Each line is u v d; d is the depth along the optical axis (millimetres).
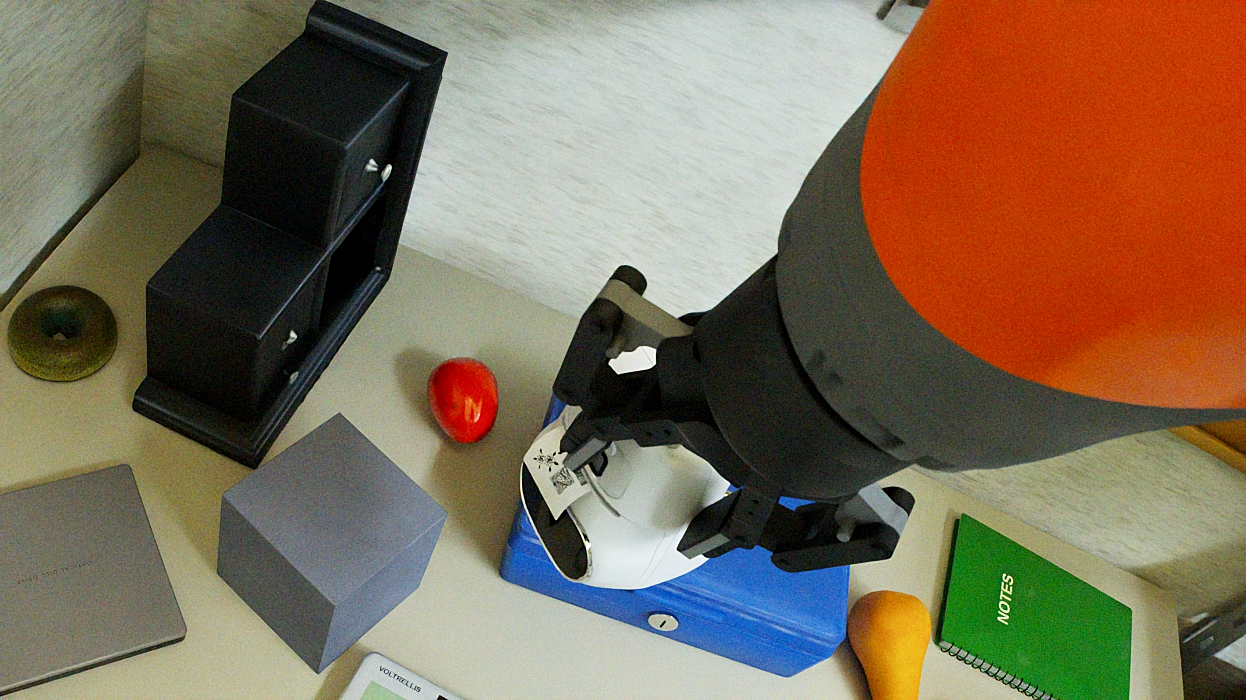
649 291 923
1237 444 882
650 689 769
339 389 813
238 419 739
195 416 730
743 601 741
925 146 199
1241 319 161
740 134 784
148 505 701
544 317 933
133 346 763
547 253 914
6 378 708
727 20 715
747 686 800
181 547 694
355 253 856
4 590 615
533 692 734
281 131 657
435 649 725
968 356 217
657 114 786
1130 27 146
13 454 680
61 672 605
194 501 716
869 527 372
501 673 733
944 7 192
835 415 285
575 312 960
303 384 784
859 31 699
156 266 811
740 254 871
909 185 207
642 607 760
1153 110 148
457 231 915
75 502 666
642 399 380
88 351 720
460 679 719
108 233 811
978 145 184
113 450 712
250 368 694
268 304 685
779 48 723
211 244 696
